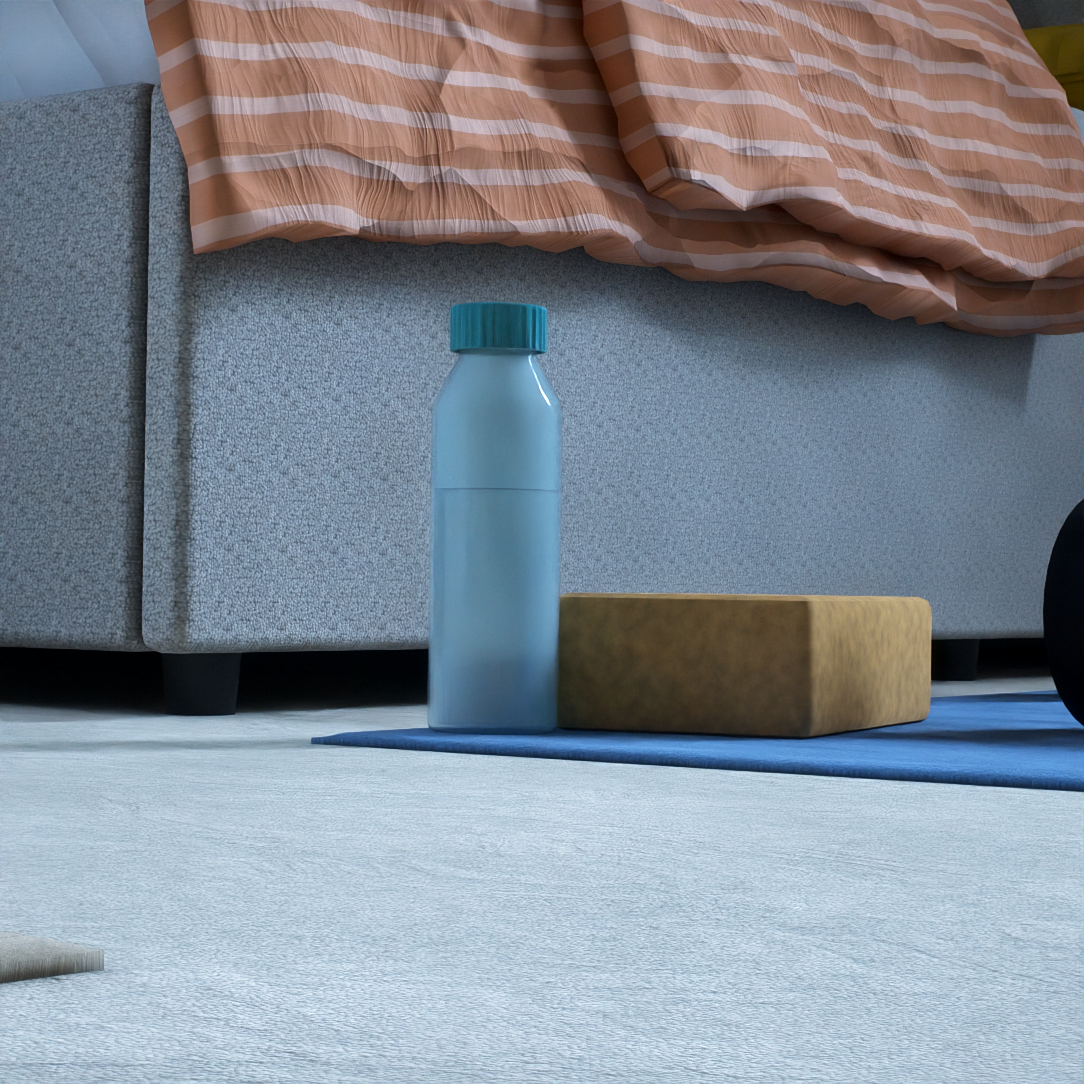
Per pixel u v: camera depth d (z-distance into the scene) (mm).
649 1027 506
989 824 953
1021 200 2282
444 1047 481
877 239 2071
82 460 1591
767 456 2068
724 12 1942
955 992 555
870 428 2201
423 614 1721
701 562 1991
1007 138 2299
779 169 1920
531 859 810
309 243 1629
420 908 684
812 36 2056
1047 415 2475
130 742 1347
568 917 671
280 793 1043
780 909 694
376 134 1608
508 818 948
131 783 1081
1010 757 1243
